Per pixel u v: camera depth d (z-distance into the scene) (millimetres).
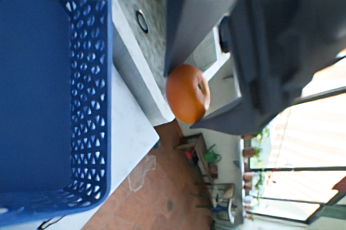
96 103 109
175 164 1707
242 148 1459
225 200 2977
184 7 60
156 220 1405
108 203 921
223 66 981
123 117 214
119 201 998
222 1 71
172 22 69
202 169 2261
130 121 226
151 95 237
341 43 61
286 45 50
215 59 619
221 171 2102
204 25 80
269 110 64
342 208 968
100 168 107
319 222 2279
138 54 205
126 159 222
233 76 923
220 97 1172
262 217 3017
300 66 51
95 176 113
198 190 2494
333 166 1359
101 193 102
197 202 2475
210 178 1949
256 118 69
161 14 545
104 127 100
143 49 467
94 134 112
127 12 404
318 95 944
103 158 104
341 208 972
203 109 113
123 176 219
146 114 281
